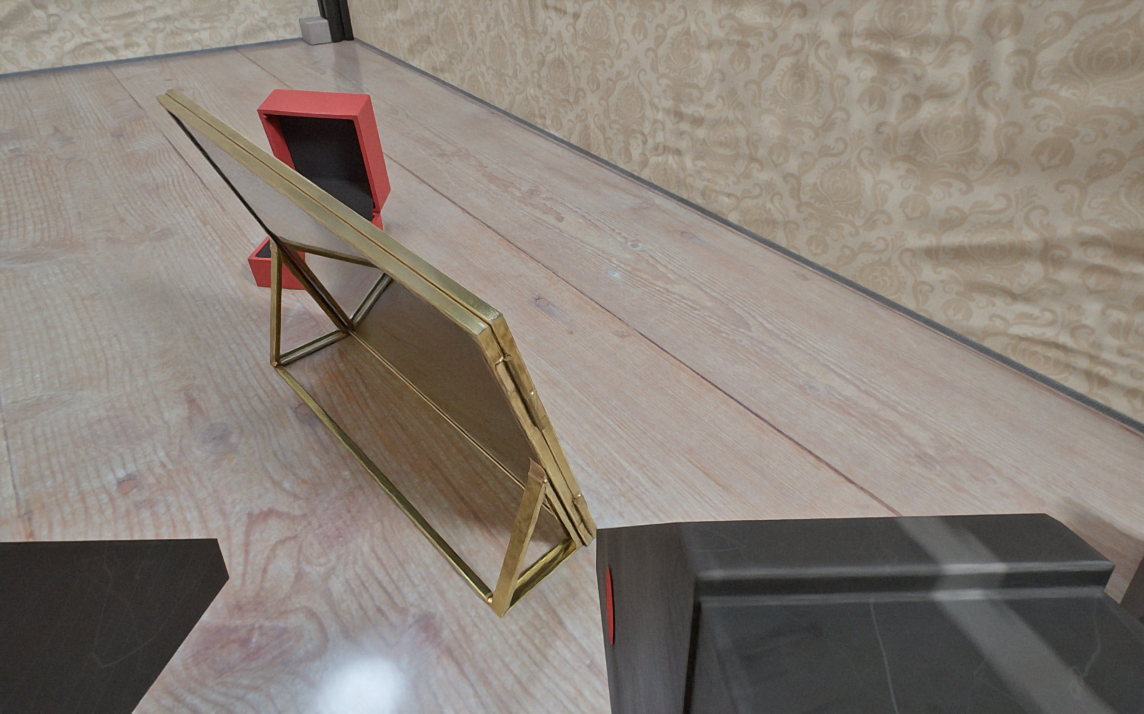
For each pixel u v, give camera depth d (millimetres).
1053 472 270
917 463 270
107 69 659
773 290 374
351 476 253
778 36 351
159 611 105
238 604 209
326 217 151
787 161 379
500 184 475
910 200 331
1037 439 285
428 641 202
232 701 185
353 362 307
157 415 274
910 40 300
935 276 337
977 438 284
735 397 299
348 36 788
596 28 457
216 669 192
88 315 328
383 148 521
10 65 620
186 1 684
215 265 371
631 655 67
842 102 338
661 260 396
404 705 187
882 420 290
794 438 279
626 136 479
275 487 247
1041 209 286
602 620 112
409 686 191
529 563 225
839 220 368
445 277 130
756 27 359
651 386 302
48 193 434
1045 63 263
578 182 484
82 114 554
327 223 150
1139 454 280
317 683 190
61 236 390
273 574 218
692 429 281
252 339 318
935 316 346
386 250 139
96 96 593
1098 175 265
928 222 328
